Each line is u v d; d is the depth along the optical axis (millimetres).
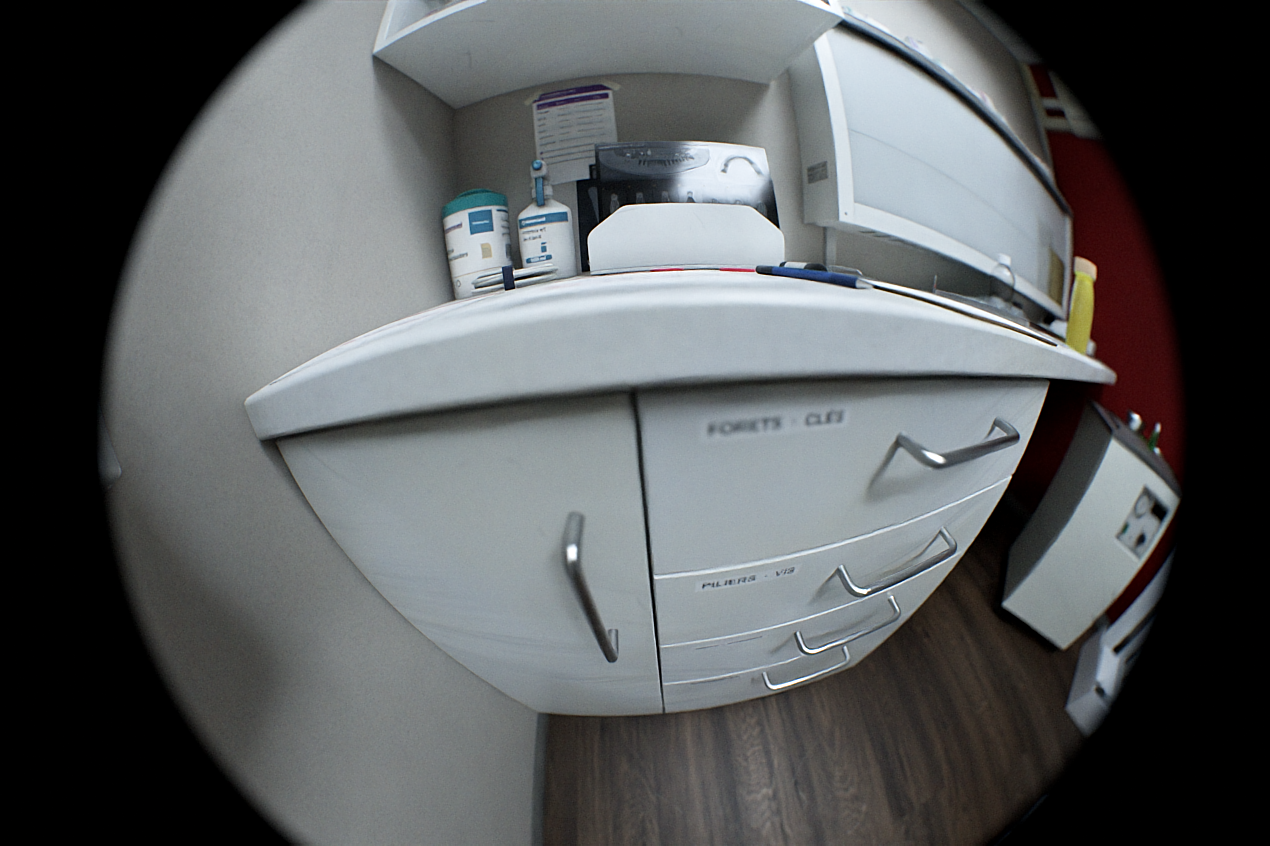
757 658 342
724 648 303
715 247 365
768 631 289
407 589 225
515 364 114
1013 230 310
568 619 242
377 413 119
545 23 154
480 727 316
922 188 326
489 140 371
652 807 354
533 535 183
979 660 403
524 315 106
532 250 419
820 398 146
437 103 262
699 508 178
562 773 433
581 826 298
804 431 155
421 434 144
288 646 96
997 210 298
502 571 203
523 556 194
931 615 635
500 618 244
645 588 218
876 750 348
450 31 109
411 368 110
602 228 347
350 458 149
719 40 211
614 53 254
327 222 164
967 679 378
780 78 312
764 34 176
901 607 347
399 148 231
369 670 178
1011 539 712
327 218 162
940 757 220
